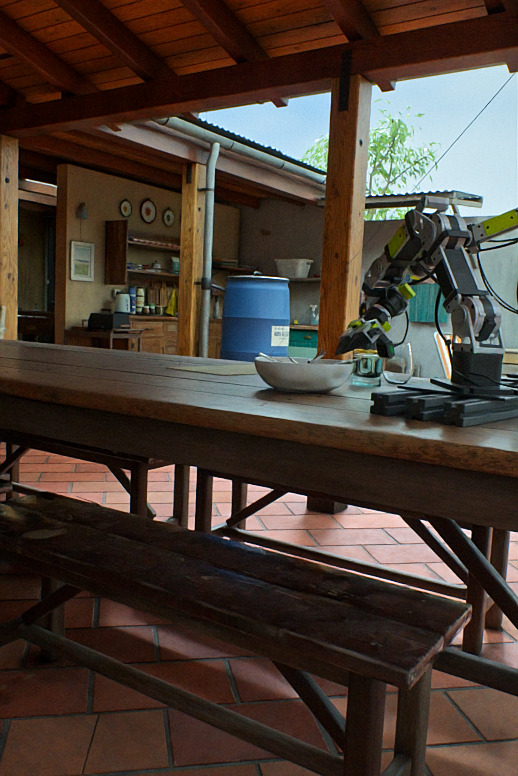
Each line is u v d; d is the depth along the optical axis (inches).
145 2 137.96
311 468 48.71
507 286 281.11
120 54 147.88
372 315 67.14
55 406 63.25
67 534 62.17
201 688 70.59
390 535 123.86
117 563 55.67
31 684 69.88
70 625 83.16
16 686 69.39
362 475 46.55
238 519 103.48
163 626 84.01
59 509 69.67
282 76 135.24
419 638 44.92
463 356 54.50
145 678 61.10
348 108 127.98
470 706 69.56
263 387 67.32
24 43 155.99
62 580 59.28
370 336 65.43
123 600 55.32
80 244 265.52
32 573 98.82
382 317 66.82
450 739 63.88
